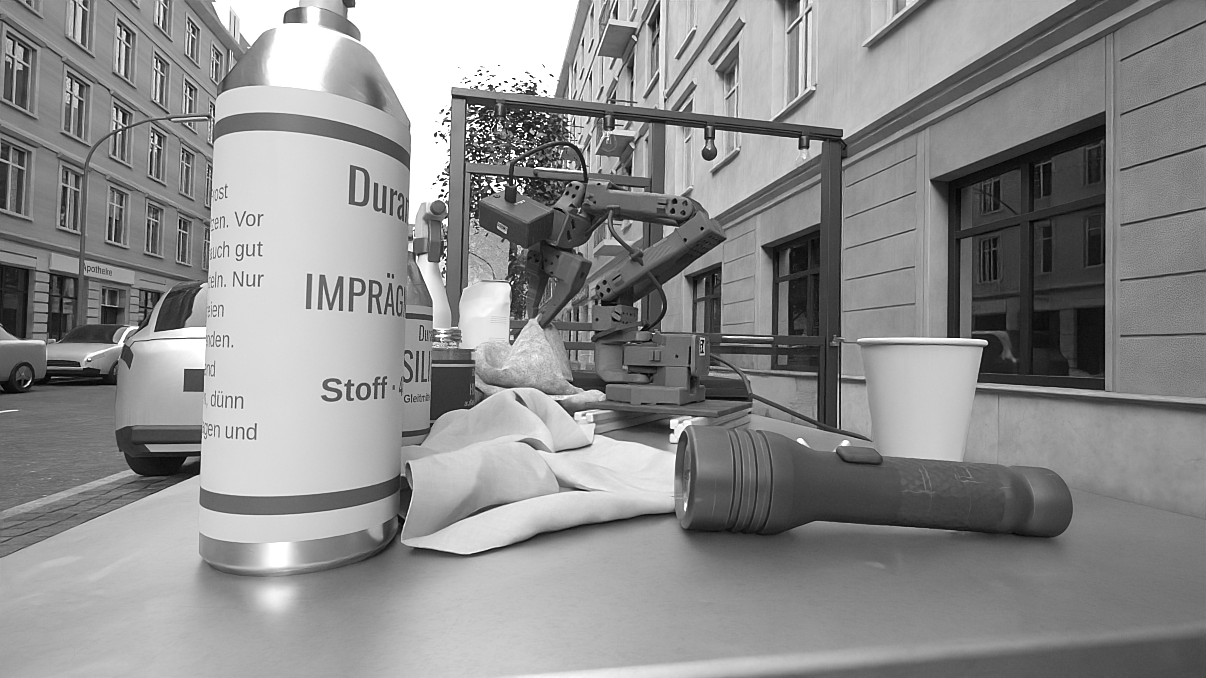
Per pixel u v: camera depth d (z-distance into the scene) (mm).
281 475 190
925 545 241
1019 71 4814
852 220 7042
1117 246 4053
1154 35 3857
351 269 201
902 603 182
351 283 201
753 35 9995
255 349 190
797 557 222
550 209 624
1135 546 246
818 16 7979
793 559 220
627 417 618
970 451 5196
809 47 9692
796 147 8463
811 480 240
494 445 269
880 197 6544
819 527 263
